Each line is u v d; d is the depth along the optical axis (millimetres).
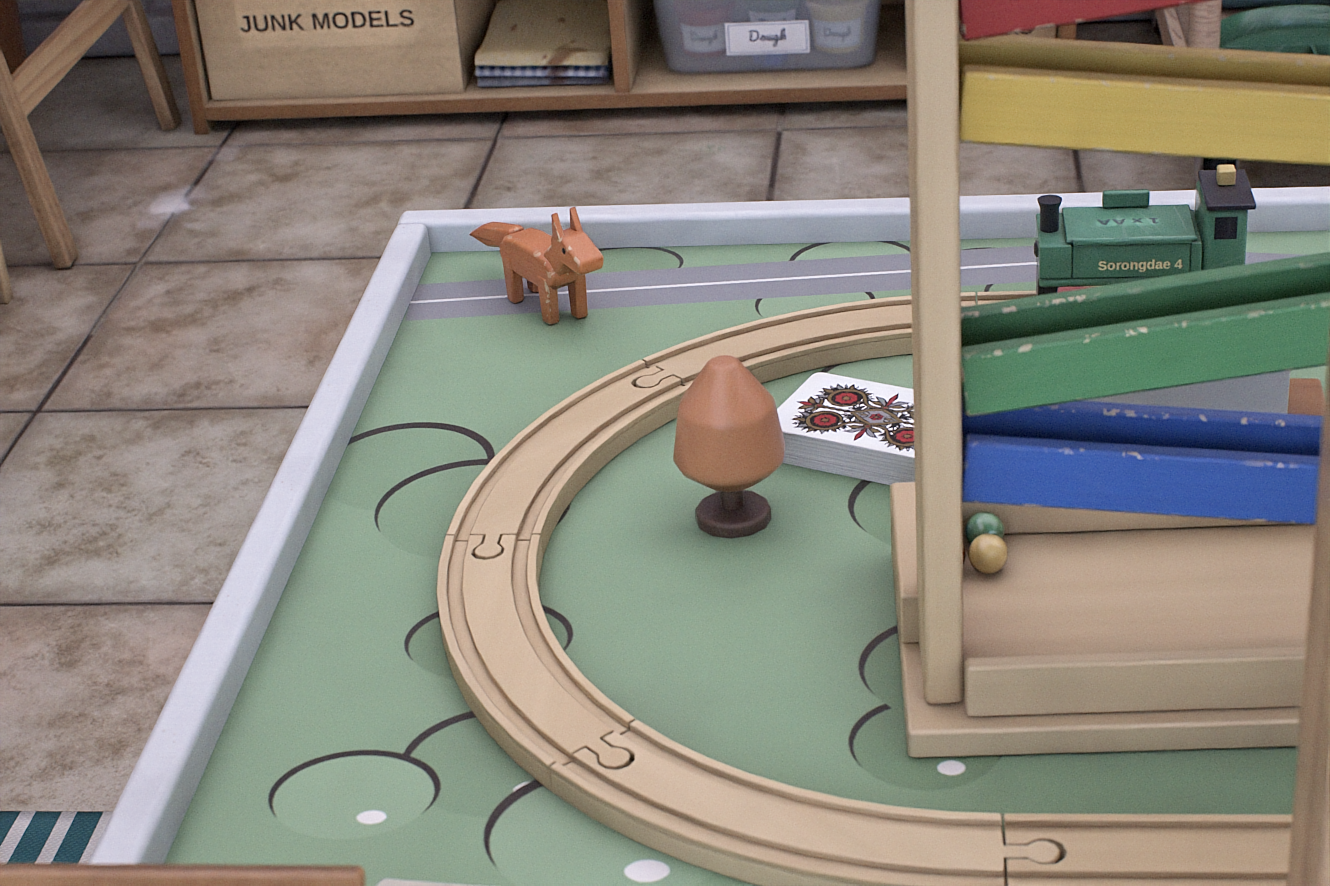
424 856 793
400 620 924
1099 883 743
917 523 830
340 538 984
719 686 869
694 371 1071
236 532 1954
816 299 1157
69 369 2255
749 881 768
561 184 2578
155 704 1738
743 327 1108
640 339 1131
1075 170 2514
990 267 1176
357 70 2755
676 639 899
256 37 2746
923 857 755
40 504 2020
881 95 2688
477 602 910
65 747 1697
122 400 2186
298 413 2137
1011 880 747
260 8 2728
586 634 906
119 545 1949
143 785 809
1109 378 768
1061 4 706
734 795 791
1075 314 790
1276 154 727
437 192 2582
